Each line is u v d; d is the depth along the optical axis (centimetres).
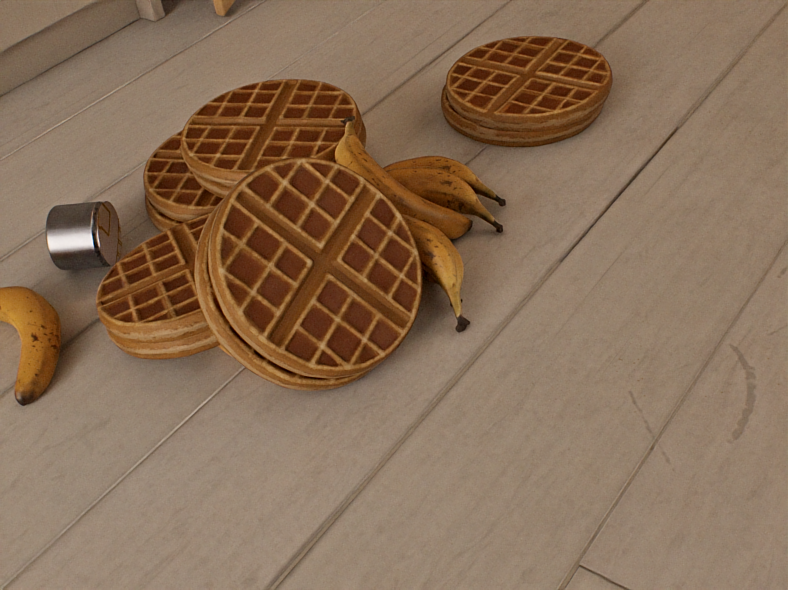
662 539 62.3
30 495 70.3
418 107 106.4
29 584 64.5
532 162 96.1
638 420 69.9
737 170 91.7
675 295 79.5
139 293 78.2
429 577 61.9
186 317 72.7
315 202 74.7
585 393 72.4
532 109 96.4
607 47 112.4
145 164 103.2
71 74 121.1
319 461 70.0
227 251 69.9
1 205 99.9
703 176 91.5
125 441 73.4
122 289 79.4
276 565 63.7
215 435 72.9
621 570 60.9
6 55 117.2
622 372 73.6
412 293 76.5
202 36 125.6
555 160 96.0
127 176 101.7
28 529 68.0
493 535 63.8
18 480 71.5
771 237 83.8
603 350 75.5
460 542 63.6
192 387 77.0
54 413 76.4
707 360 73.8
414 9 125.3
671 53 109.8
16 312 81.8
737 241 83.8
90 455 72.6
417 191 88.3
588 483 66.1
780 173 90.6
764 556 60.6
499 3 124.1
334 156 88.0
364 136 93.5
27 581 64.7
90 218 86.2
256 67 117.5
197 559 64.7
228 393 76.1
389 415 72.7
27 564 65.9
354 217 76.4
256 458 70.8
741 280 80.0
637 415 70.2
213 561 64.4
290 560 63.9
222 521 66.8
